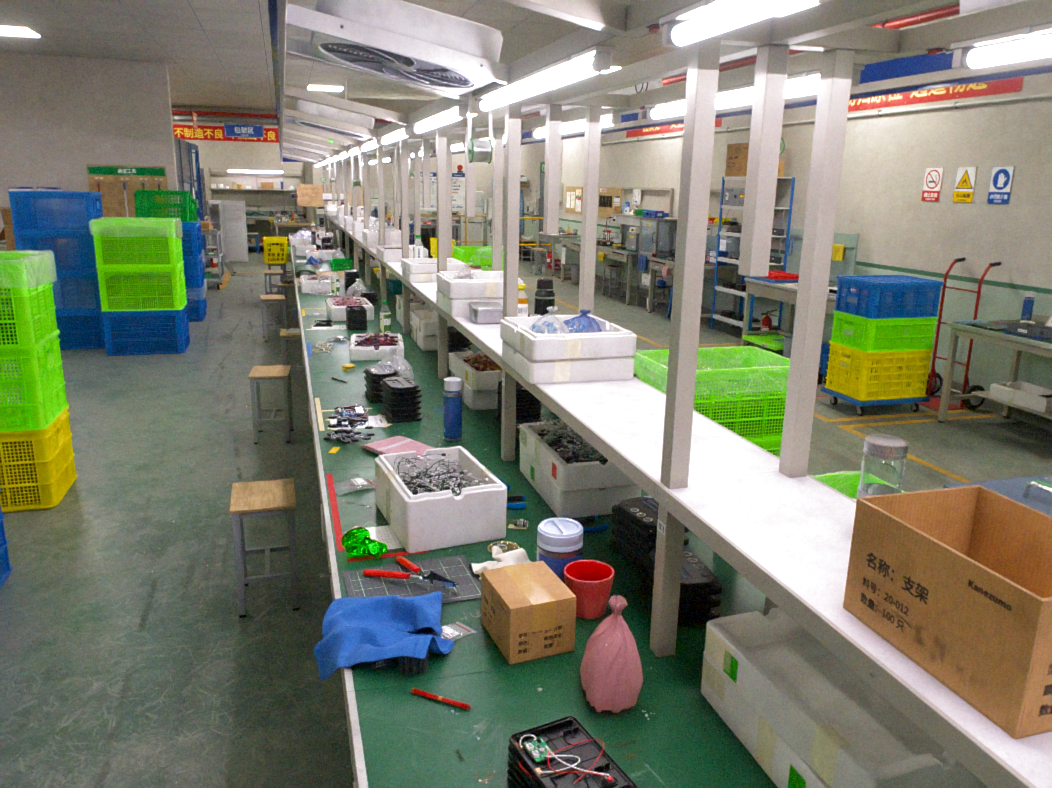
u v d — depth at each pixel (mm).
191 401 6141
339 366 4043
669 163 11454
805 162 8482
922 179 6945
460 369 3446
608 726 1398
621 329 2400
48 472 4077
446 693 1478
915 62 2161
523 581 1647
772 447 4196
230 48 9761
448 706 1442
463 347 4105
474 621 1722
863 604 1059
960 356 6648
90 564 3543
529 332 2313
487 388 3281
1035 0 1168
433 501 2017
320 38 1908
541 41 8816
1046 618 809
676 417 1484
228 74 12250
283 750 2418
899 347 6039
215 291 12053
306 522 4025
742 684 1330
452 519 2051
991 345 6348
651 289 10831
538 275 15094
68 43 9661
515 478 2562
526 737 1249
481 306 3271
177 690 2689
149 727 2506
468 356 3640
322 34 1852
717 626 1412
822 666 1391
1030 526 1037
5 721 2519
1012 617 837
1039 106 5842
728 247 10014
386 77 2268
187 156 13327
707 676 1463
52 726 2501
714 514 1405
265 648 2940
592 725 1399
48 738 2447
